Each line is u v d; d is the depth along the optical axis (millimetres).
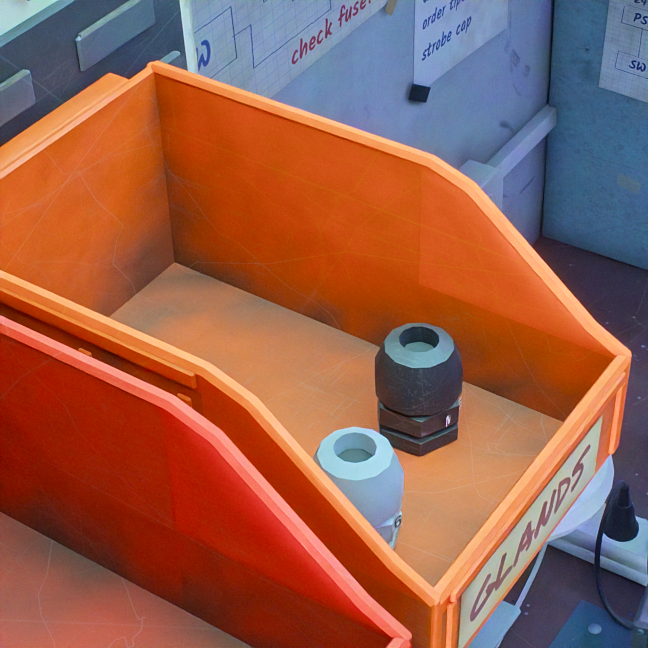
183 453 346
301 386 449
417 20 1654
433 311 439
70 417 365
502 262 414
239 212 464
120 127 446
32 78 427
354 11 1534
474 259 419
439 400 413
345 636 350
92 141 437
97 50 444
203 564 368
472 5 1751
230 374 453
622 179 2025
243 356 459
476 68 1817
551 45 1981
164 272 492
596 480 1329
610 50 1922
